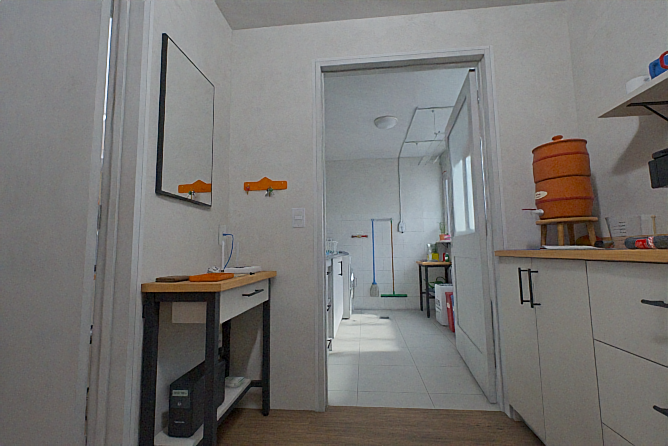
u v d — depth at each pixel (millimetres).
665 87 1062
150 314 1122
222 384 1399
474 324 2092
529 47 1791
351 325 3643
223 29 1866
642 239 897
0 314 1044
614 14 1456
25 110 1114
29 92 1120
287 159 1867
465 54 1810
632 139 1376
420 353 2618
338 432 1496
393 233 4674
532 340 1351
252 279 1395
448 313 3377
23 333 1029
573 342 1084
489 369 1758
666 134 1222
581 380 1048
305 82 1906
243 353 1777
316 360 1720
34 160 1090
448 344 2853
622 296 872
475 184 1886
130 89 1132
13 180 1090
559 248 1249
